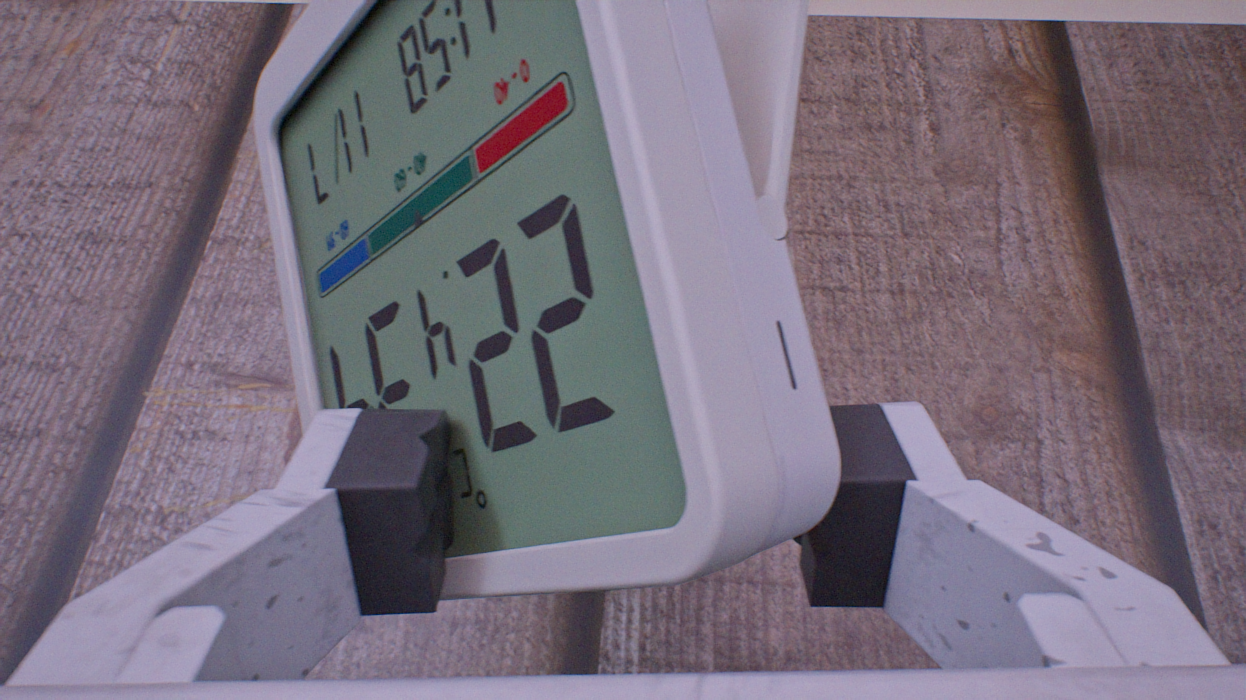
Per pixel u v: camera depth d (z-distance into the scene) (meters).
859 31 0.312
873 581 0.095
